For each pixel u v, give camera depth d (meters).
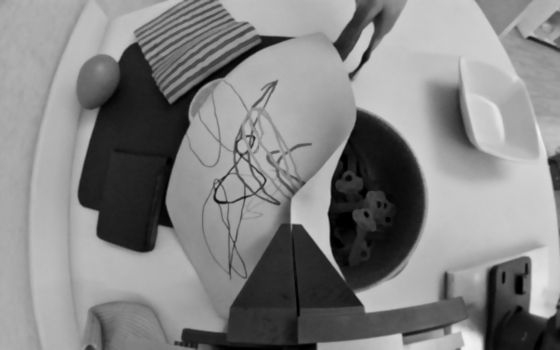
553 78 1.314
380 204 0.198
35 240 0.173
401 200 0.201
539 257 0.193
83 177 0.242
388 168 0.213
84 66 0.210
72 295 0.211
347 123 0.169
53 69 0.216
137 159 0.230
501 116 0.242
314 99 0.186
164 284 0.217
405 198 0.196
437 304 0.052
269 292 0.067
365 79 0.263
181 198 0.197
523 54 1.359
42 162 0.196
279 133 0.189
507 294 0.179
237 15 0.291
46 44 0.195
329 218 0.206
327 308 0.058
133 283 0.217
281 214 0.178
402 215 0.195
